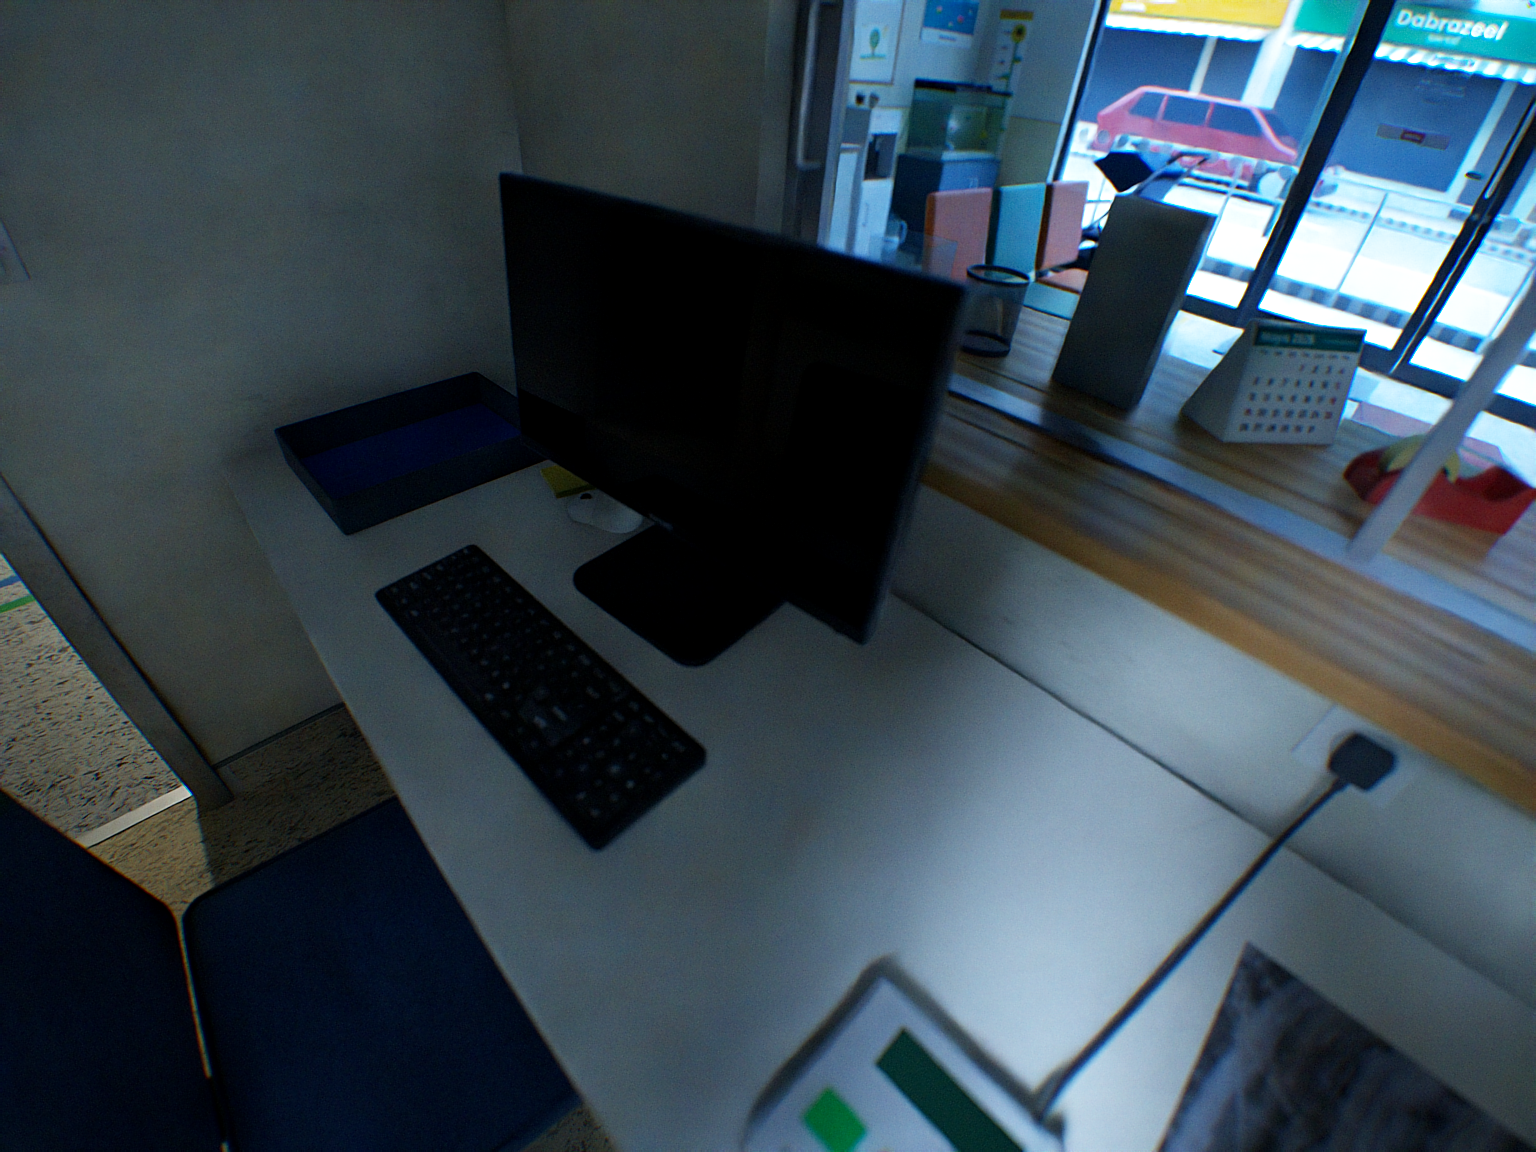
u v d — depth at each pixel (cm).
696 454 64.7
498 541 87.4
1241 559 53.1
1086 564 55.1
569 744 60.9
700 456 64.4
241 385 100.3
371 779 139.9
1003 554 73.7
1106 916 52.8
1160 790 62.7
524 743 60.8
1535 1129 39.7
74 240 78.1
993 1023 46.3
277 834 128.3
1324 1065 43.9
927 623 79.9
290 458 94.1
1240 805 63.9
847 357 49.5
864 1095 39.8
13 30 64.7
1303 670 45.4
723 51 73.4
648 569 82.9
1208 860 57.0
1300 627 46.7
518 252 70.5
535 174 111.5
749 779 61.6
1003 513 59.2
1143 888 54.8
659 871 54.2
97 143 75.1
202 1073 58.9
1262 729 59.5
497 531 89.1
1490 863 48.6
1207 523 57.2
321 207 96.1
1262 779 61.2
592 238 62.2
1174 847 57.9
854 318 47.8
